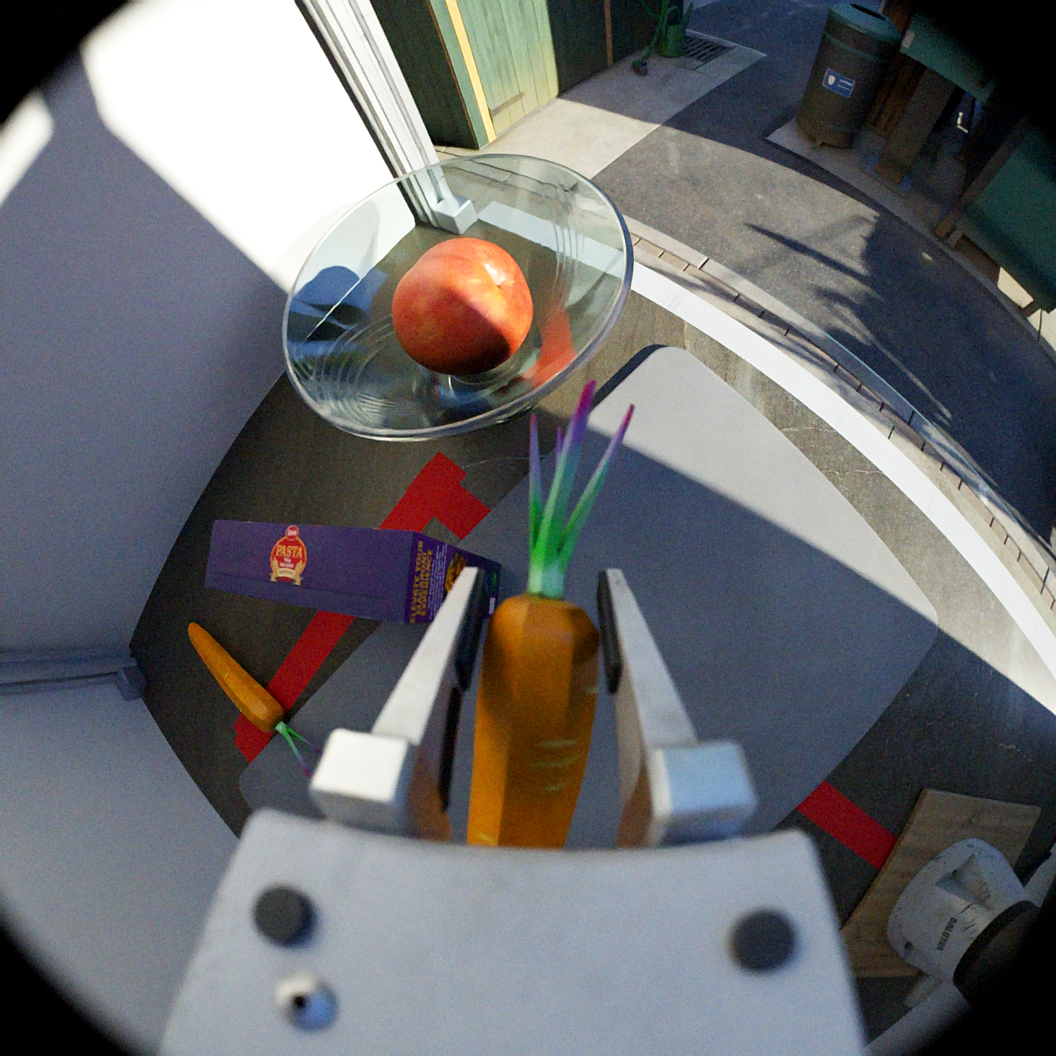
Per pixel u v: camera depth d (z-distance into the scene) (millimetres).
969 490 929
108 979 100
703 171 1237
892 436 1003
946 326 994
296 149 209
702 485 272
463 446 310
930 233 1034
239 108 155
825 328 1086
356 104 211
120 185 133
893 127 1027
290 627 317
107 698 304
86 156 103
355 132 231
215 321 261
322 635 311
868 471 254
